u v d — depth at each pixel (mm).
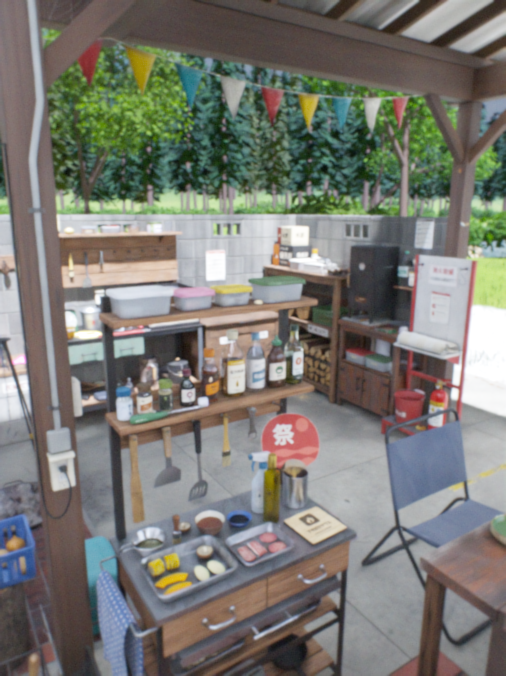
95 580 2183
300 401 5051
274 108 2810
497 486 3499
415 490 2450
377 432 4348
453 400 5093
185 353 5296
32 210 1495
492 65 3416
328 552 1775
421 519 3121
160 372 5215
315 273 4962
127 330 4440
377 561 2745
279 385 1890
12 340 4459
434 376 4140
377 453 3970
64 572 1788
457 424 2623
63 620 1824
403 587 2555
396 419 4216
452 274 3844
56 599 1794
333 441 4175
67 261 4497
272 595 1668
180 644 1501
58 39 1470
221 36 2505
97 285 4759
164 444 1749
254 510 1933
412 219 4425
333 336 4848
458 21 3286
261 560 1629
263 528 1815
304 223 5683
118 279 4776
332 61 2882
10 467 3733
